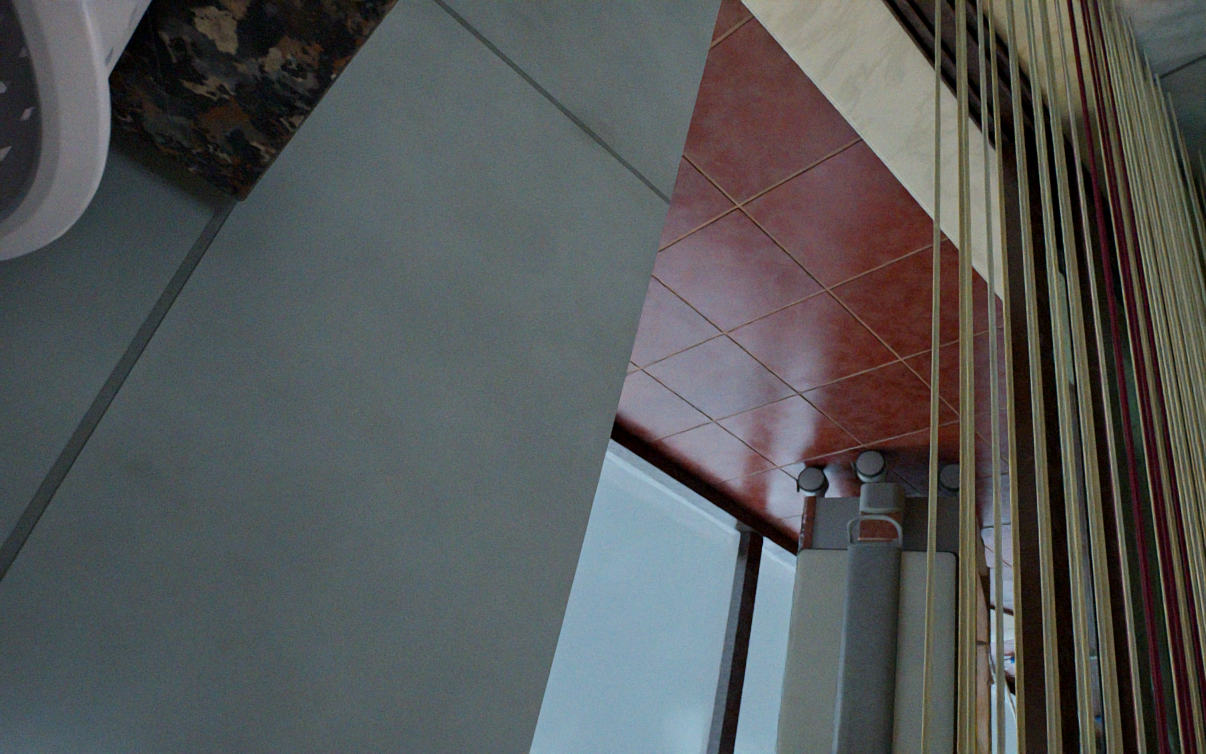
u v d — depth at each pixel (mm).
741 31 1093
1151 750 750
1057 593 779
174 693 151
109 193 166
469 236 228
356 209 205
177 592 156
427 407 205
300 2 124
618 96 291
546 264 245
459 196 229
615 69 294
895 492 1860
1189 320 711
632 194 282
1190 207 1137
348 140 209
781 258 1454
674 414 1998
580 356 245
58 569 144
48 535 144
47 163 77
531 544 216
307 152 200
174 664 153
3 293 149
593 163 272
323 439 184
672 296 1611
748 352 1719
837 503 1985
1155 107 939
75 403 153
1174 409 581
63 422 150
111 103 151
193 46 135
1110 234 1158
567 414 236
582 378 244
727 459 2137
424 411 204
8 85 108
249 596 165
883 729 1554
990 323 377
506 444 219
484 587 203
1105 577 415
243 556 166
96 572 148
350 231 203
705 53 339
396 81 225
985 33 977
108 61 82
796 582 1810
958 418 1757
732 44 1112
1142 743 373
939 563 1697
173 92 146
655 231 285
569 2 286
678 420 2019
